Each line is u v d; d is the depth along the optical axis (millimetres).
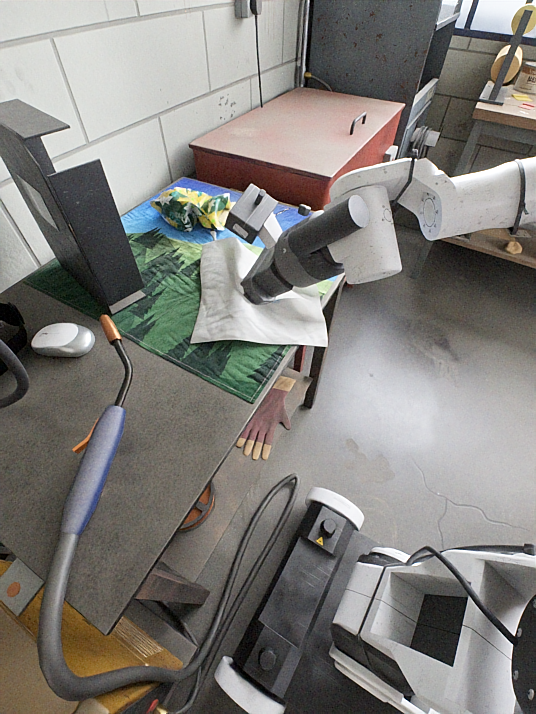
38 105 642
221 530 963
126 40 738
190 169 1096
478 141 1841
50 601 336
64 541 370
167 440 473
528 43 1491
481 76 1645
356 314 1836
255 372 546
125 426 486
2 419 491
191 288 674
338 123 1106
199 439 475
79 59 671
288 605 879
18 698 433
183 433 480
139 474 443
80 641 574
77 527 381
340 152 949
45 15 587
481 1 1486
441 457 1334
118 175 870
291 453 1344
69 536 375
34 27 581
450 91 1749
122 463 452
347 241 380
